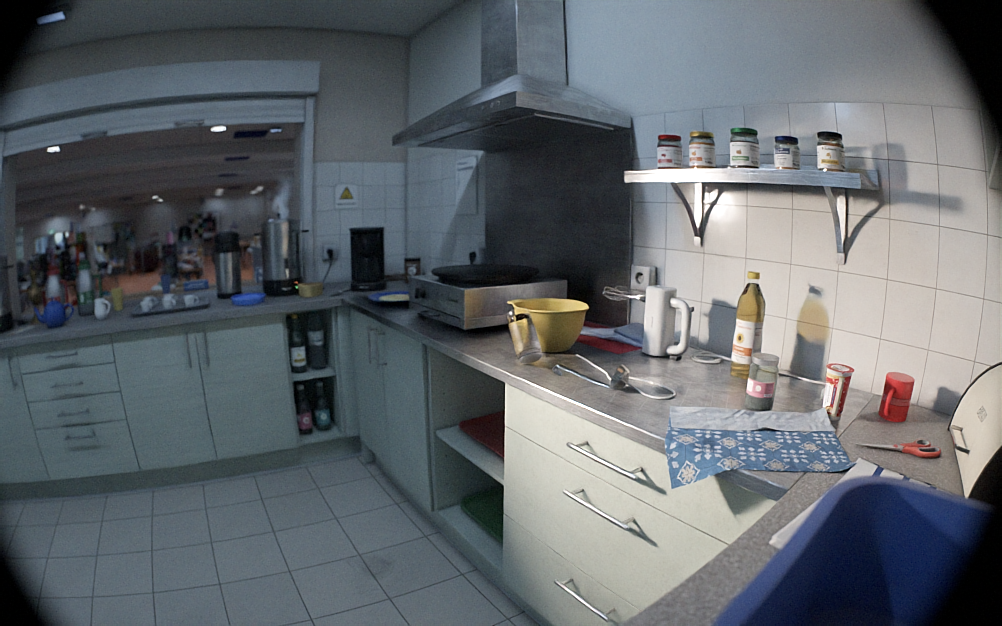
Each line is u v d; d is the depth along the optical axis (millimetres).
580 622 1130
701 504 806
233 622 1272
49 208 12308
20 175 5284
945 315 759
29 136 1612
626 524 976
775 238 1178
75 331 1630
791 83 1036
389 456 2179
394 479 2365
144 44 1968
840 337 1035
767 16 1029
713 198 1334
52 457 1608
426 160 2824
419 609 1483
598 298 1786
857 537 347
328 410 2570
